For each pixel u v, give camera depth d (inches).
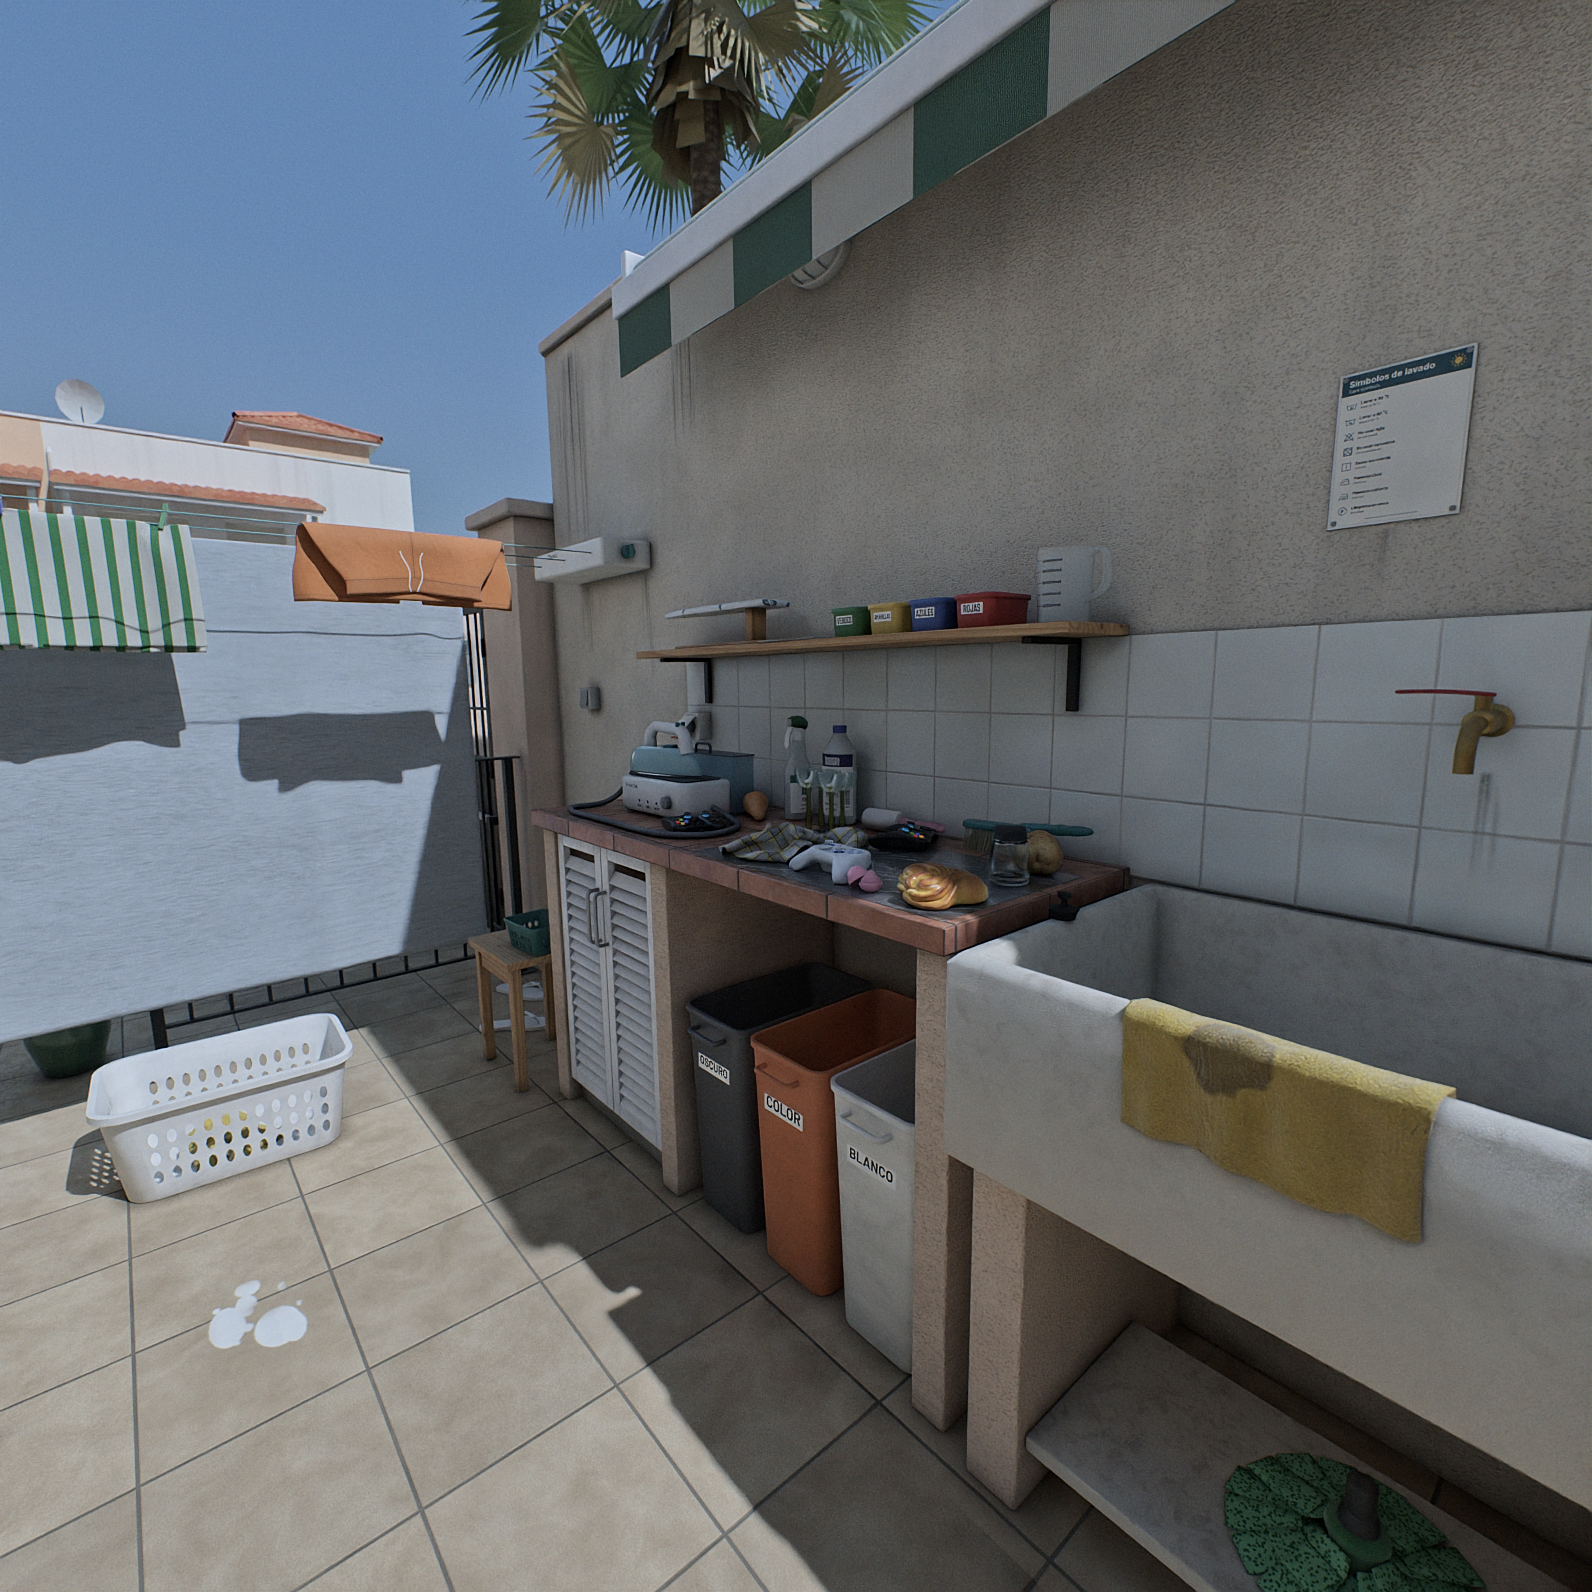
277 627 94.65
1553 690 40.70
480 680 145.88
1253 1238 32.54
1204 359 51.69
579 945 88.67
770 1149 65.43
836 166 62.65
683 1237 70.52
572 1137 86.30
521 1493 48.44
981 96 52.49
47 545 75.47
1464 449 42.39
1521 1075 42.12
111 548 78.37
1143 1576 43.47
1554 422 39.82
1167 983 56.27
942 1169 49.14
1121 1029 35.97
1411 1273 28.44
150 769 88.48
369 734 102.42
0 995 82.51
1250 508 50.62
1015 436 62.68
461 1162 82.09
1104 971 51.97
